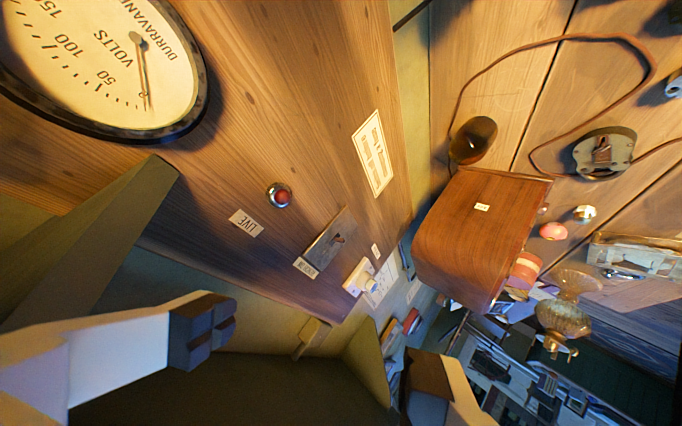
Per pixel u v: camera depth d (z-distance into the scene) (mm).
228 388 243
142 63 123
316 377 429
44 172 119
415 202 641
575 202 426
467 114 427
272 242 262
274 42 179
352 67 250
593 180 362
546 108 340
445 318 3327
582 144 330
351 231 380
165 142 148
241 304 289
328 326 446
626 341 1868
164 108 137
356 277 454
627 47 249
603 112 300
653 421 1916
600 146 310
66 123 115
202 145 170
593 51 267
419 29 345
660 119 275
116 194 119
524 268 601
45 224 134
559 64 294
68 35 103
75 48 106
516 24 291
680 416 1325
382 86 301
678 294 437
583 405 2255
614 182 358
